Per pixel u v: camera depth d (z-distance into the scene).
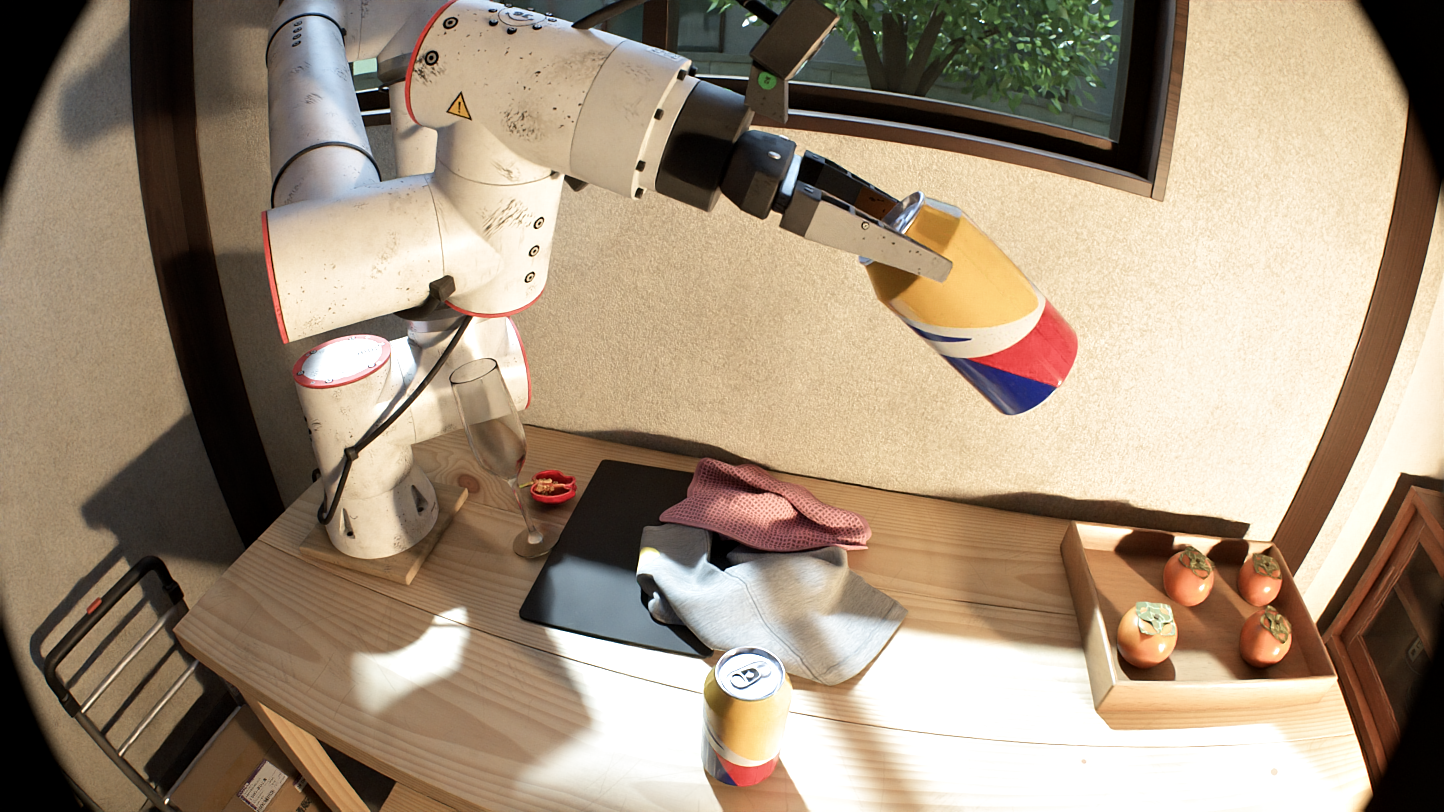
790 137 0.685
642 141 0.296
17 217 0.552
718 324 0.815
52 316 0.675
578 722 0.549
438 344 0.664
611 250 0.800
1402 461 0.617
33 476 0.657
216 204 0.918
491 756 0.506
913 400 0.801
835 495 0.853
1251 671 0.554
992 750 0.527
